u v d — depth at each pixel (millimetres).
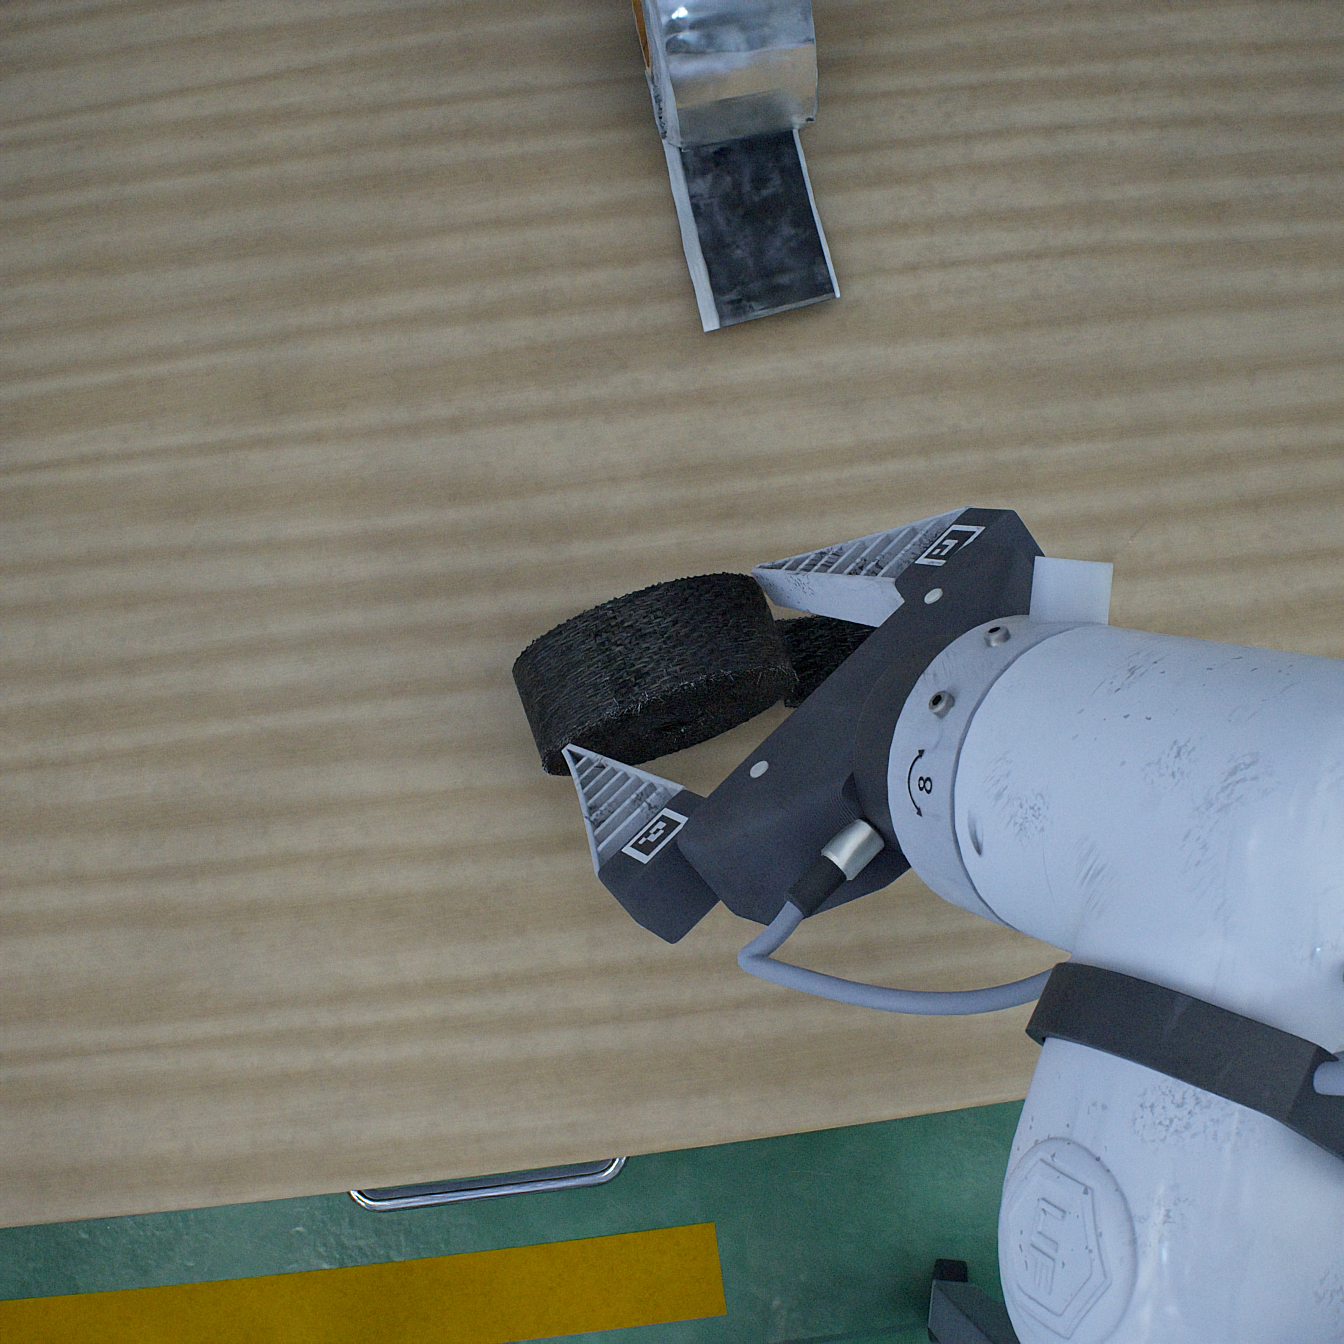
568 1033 658
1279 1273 301
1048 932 373
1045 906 363
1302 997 302
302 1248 1490
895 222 733
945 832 391
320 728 692
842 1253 1469
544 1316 1467
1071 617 401
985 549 492
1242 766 308
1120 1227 310
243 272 743
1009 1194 339
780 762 466
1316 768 299
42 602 711
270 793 686
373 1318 1473
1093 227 728
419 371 727
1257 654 340
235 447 723
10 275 749
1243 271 721
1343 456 699
